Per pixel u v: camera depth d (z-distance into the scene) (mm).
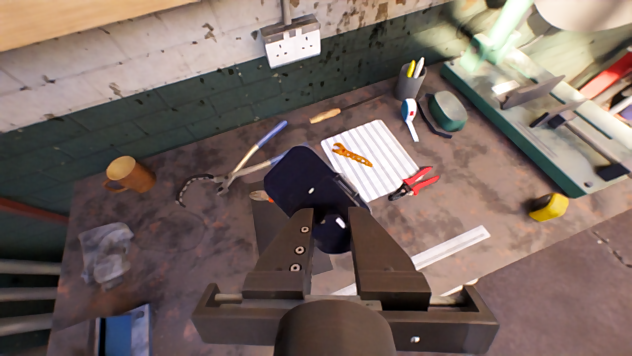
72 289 575
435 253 554
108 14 394
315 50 614
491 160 665
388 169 673
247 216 636
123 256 600
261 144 735
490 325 99
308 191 237
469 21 778
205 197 674
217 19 514
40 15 366
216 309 117
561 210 520
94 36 462
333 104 817
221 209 651
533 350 1140
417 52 815
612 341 1135
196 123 729
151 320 524
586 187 557
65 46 459
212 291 128
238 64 617
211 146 765
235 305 135
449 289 517
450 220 591
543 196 575
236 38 561
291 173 236
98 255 555
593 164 584
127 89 569
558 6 623
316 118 760
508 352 1143
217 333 121
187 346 500
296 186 239
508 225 575
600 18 561
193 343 502
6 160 609
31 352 770
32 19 366
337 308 96
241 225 624
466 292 113
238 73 639
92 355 414
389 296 112
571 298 1231
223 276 564
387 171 670
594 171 575
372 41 709
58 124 580
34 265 892
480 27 824
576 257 1324
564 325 1178
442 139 713
